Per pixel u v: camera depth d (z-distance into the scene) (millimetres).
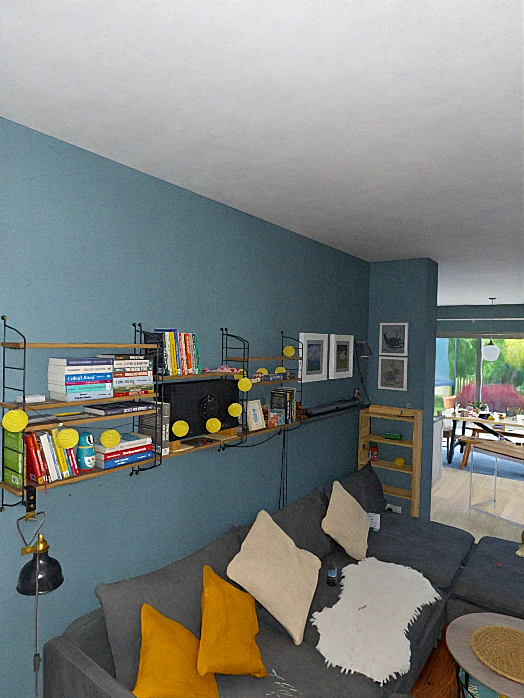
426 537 3161
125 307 1959
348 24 1038
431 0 954
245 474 2691
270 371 2875
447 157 1770
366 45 1111
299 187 2170
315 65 1200
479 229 2855
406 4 969
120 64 1214
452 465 6551
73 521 1781
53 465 1559
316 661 1900
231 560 2160
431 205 2392
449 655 2513
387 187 2136
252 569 2075
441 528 3324
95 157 1817
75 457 1630
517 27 1026
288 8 992
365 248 3532
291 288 3052
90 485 1840
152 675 1451
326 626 2112
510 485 5664
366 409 4043
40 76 1275
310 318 3273
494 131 1540
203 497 2397
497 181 2011
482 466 6526
